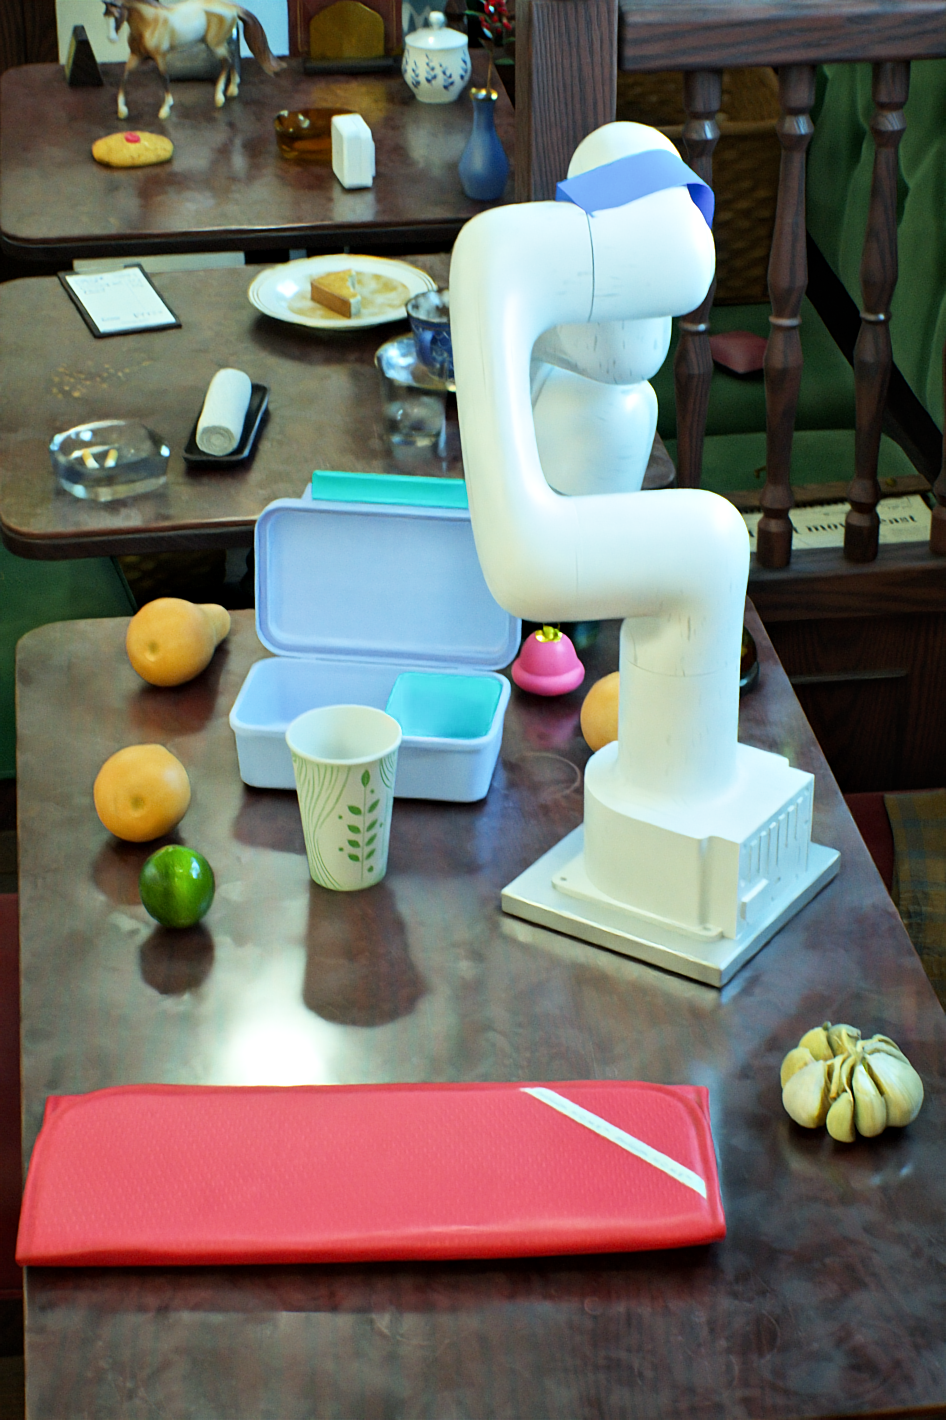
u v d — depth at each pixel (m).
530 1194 1.795
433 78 3.616
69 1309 1.758
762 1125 1.907
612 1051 1.976
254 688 2.304
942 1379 1.705
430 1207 1.789
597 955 2.072
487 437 1.977
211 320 3.055
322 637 2.341
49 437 2.810
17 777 2.280
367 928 2.101
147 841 2.200
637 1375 1.709
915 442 3.487
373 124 3.578
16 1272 2.222
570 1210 1.784
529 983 2.043
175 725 2.346
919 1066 1.961
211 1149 1.836
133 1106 1.871
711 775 2.055
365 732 2.150
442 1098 1.874
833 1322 1.747
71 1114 1.864
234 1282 1.778
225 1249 1.774
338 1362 1.718
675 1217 1.779
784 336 2.543
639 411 2.240
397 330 3.032
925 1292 1.769
